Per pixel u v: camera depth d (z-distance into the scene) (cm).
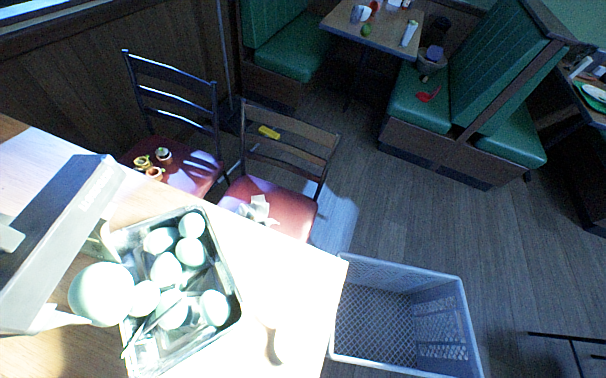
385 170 190.1
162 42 122.0
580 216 196.7
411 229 161.7
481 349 125.5
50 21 78.6
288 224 94.7
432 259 151.2
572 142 224.5
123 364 44.1
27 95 80.8
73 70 90.4
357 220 158.2
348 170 182.9
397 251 150.1
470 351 89.1
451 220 172.4
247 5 151.2
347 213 160.0
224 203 95.5
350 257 100.9
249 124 192.3
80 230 15.9
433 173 198.1
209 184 101.0
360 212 162.4
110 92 106.9
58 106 90.6
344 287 131.5
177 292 48.2
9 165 62.2
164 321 44.7
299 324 52.9
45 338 44.3
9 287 12.0
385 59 248.3
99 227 22.9
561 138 195.6
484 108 147.9
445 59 195.8
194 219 54.3
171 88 139.6
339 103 232.4
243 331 50.3
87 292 25.0
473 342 89.1
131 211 60.8
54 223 14.3
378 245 150.3
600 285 162.5
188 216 54.7
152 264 54.6
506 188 203.3
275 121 82.3
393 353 117.3
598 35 182.3
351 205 164.4
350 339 117.0
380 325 123.0
